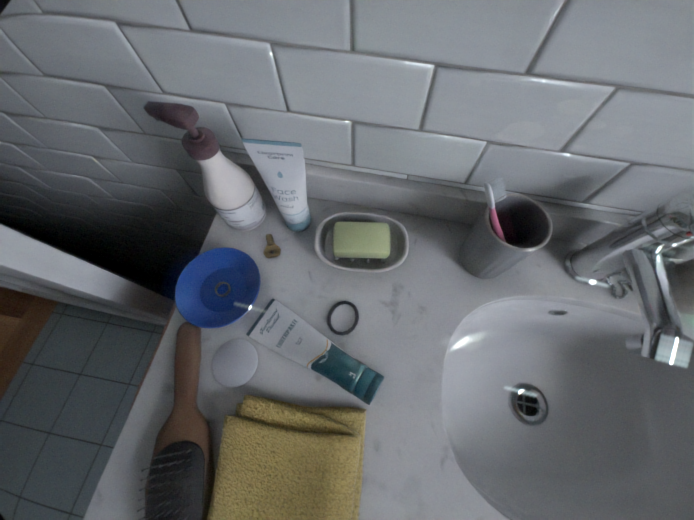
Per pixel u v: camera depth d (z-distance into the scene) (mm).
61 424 1089
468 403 491
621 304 400
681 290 378
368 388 324
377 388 324
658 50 220
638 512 401
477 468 445
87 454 1054
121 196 630
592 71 241
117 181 573
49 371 1157
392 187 399
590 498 432
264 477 307
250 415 332
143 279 1302
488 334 526
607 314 428
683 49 215
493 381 506
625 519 395
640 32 212
